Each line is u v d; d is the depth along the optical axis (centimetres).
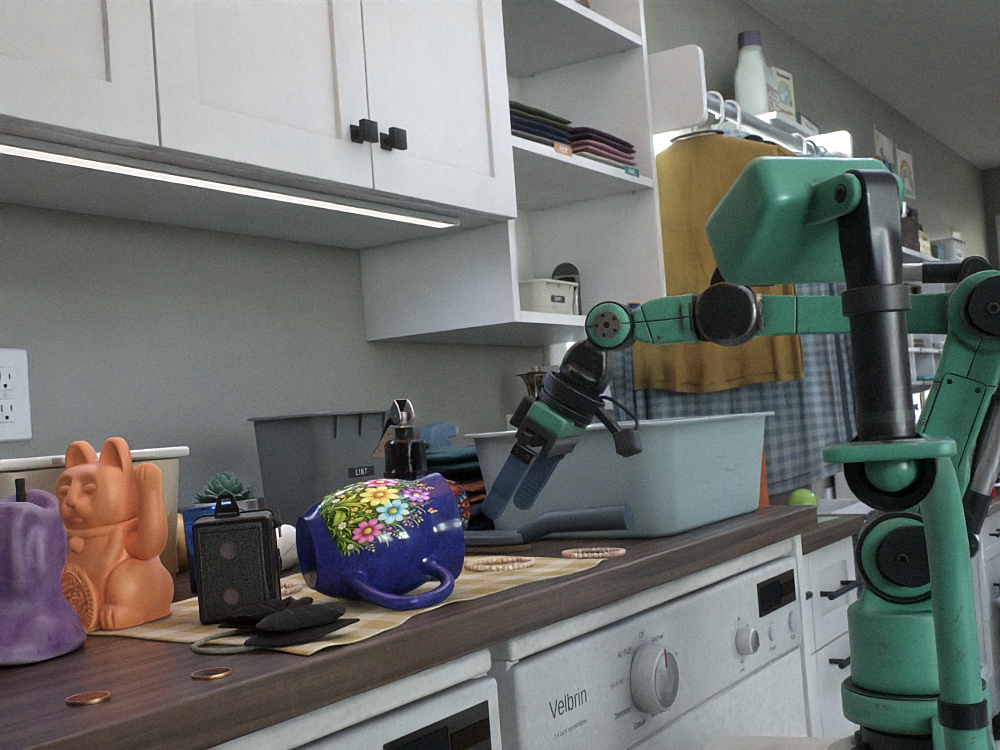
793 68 405.9
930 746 86.4
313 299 188.5
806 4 376.7
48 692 68.6
